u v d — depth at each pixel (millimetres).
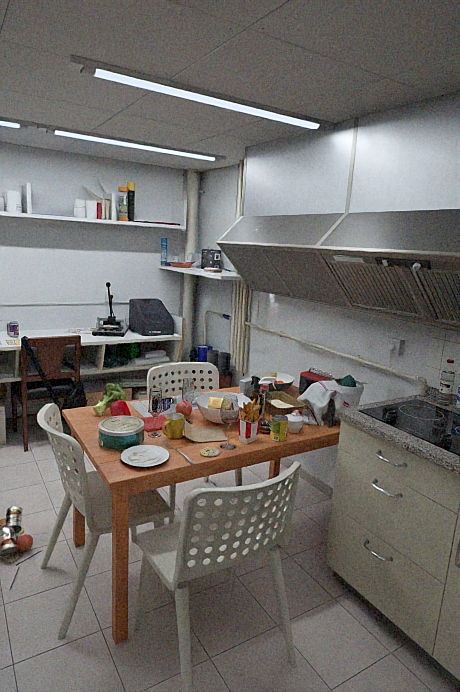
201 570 1547
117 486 1654
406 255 1823
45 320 3816
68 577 2185
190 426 2108
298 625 1986
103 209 3632
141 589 1837
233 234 3008
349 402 2284
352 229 2181
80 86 2017
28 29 1481
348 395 2294
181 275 4380
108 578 2193
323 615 2049
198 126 2590
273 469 3037
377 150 2139
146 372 4401
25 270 3657
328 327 2947
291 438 2112
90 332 3820
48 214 3425
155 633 1903
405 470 1802
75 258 3838
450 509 1645
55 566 2252
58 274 3794
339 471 2117
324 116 2250
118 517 1722
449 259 1674
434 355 2304
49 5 1317
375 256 1970
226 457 1890
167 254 4260
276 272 2790
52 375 3377
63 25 1438
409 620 1831
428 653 1764
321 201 2475
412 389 2434
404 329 2454
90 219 3581
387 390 2523
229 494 1448
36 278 3712
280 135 2685
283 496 1635
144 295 4226
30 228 3612
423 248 1776
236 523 1510
